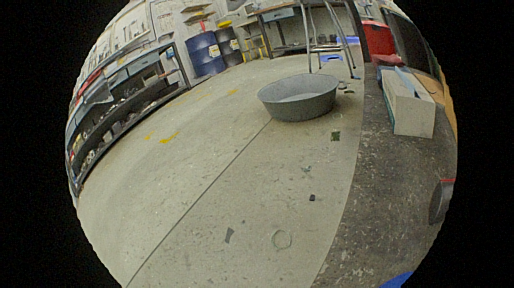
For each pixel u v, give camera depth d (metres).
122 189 0.721
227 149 0.732
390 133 0.314
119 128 1.679
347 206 0.226
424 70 0.631
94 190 0.853
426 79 0.494
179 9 2.469
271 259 0.321
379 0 1.153
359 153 0.302
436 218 0.096
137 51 2.081
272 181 0.515
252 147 0.691
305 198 0.431
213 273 0.314
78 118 0.964
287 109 0.718
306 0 0.905
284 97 1.004
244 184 0.537
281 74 1.568
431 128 0.233
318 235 0.337
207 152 0.760
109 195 0.713
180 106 1.748
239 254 0.348
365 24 0.760
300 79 0.980
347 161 0.486
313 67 1.534
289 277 0.275
